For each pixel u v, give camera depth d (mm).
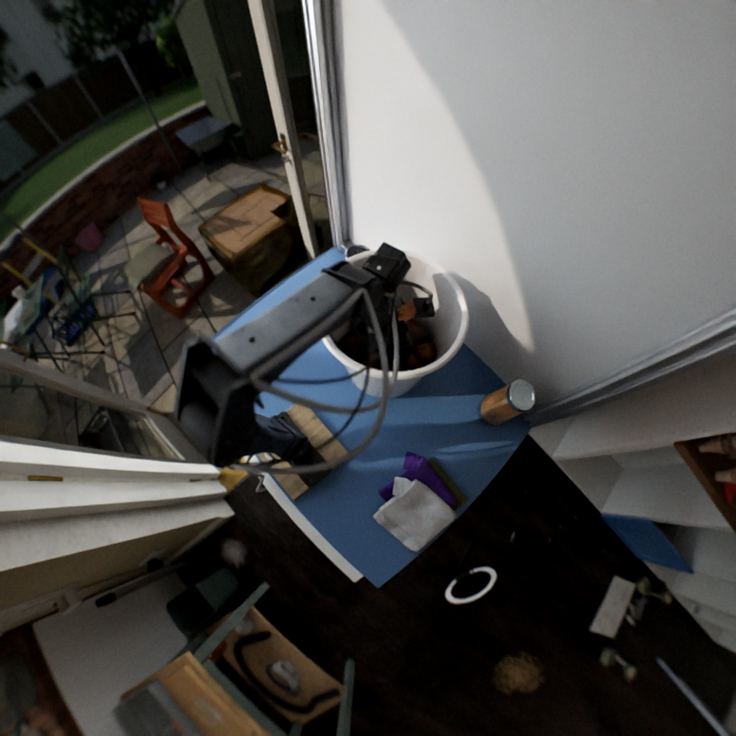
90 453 523
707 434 390
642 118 121
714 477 412
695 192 122
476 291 556
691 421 468
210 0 838
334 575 1109
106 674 308
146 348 1600
